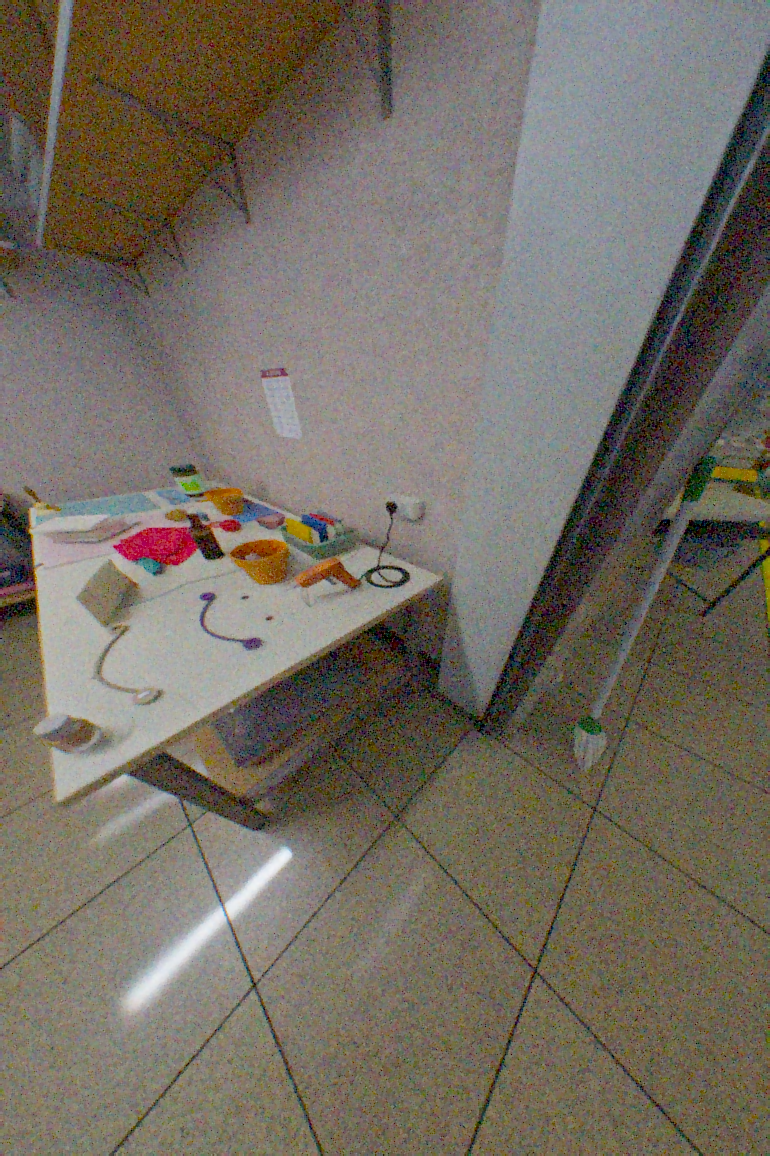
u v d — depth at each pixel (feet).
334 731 3.191
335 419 3.301
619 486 1.584
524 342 1.541
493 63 1.352
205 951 2.304
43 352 5.190
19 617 5.829
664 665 4.822
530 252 1.354
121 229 3.608
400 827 2.978
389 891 2.589
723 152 0.848
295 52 1.767
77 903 2.521
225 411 5.050
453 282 1.891
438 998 2.126
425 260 1.932
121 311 5.568
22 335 4.969
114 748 1.438
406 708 4.131
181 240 3.489
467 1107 1.798
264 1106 1.799
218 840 2.885
